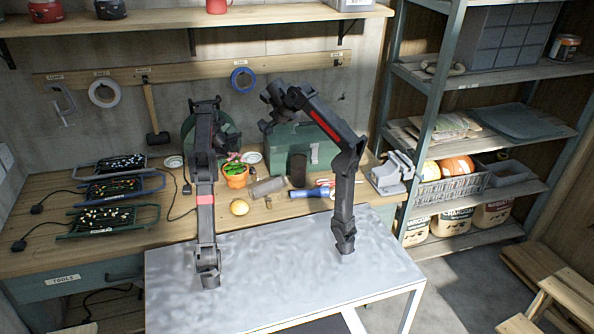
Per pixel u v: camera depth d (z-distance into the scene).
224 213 1.466
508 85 2.330
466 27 1.684
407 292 2.202
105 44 1.456
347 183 1.129
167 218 1.429
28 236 1.342
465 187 2.090
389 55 1.861
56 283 1.312
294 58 1.699
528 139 1.923
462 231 2.407
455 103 2.191
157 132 1.668
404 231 2.040
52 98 1.510
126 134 1.688
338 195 1.173
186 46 1.550
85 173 1.669
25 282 1.270
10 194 1.476
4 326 1.289
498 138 1.944
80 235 1.304
